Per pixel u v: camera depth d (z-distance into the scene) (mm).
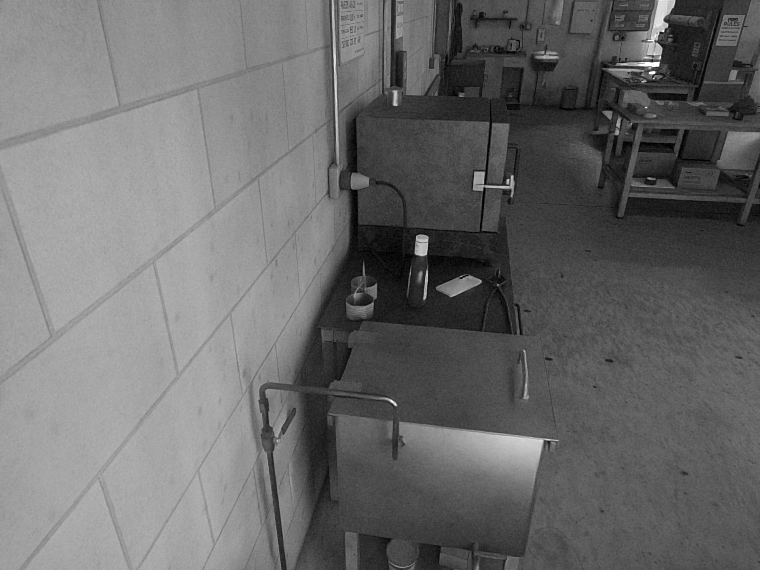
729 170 5253
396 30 2940
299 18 1426
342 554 1894
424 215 2058
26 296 602
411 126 1912
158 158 834
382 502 1407
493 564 1708
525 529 1368
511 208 5033
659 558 1886
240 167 1136
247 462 1317
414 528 1433
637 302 3480
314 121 1638
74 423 696
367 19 2276
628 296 3550
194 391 1015
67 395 679
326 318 1749
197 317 1002
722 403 2612
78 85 654
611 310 3389
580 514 2045
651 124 4419
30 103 585
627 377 2788
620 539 1951
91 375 721
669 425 2475
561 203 5162
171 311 909
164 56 828
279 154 1361
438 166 1962
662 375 2805
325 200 1841
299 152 1519
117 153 737
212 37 971
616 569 1848
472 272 2048
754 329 3200
